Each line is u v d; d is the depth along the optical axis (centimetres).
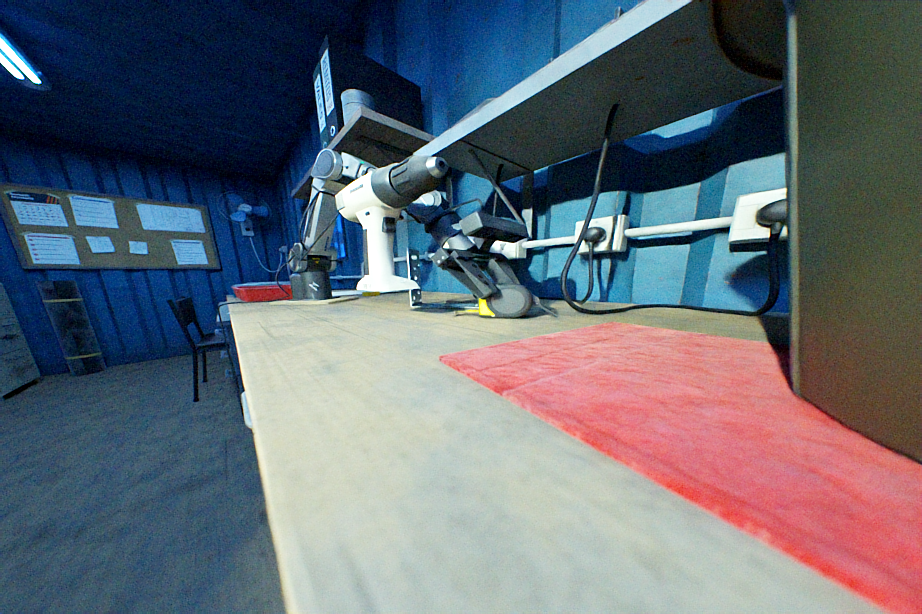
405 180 26.9
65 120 174.4
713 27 12.6
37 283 191.7
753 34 13.0
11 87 146.2
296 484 7.8
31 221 193.6
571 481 7.8
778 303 37.7
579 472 8.1
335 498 7.3
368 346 23.2
